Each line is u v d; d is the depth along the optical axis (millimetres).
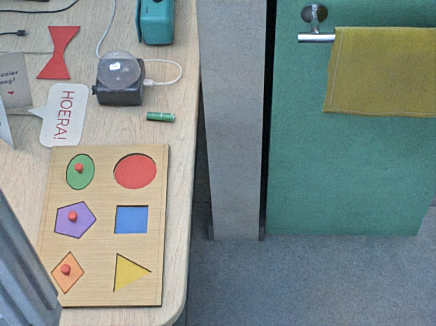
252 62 1107
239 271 1577
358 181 1427
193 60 1311
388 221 1561
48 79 1294
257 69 1121
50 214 1126
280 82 1177
